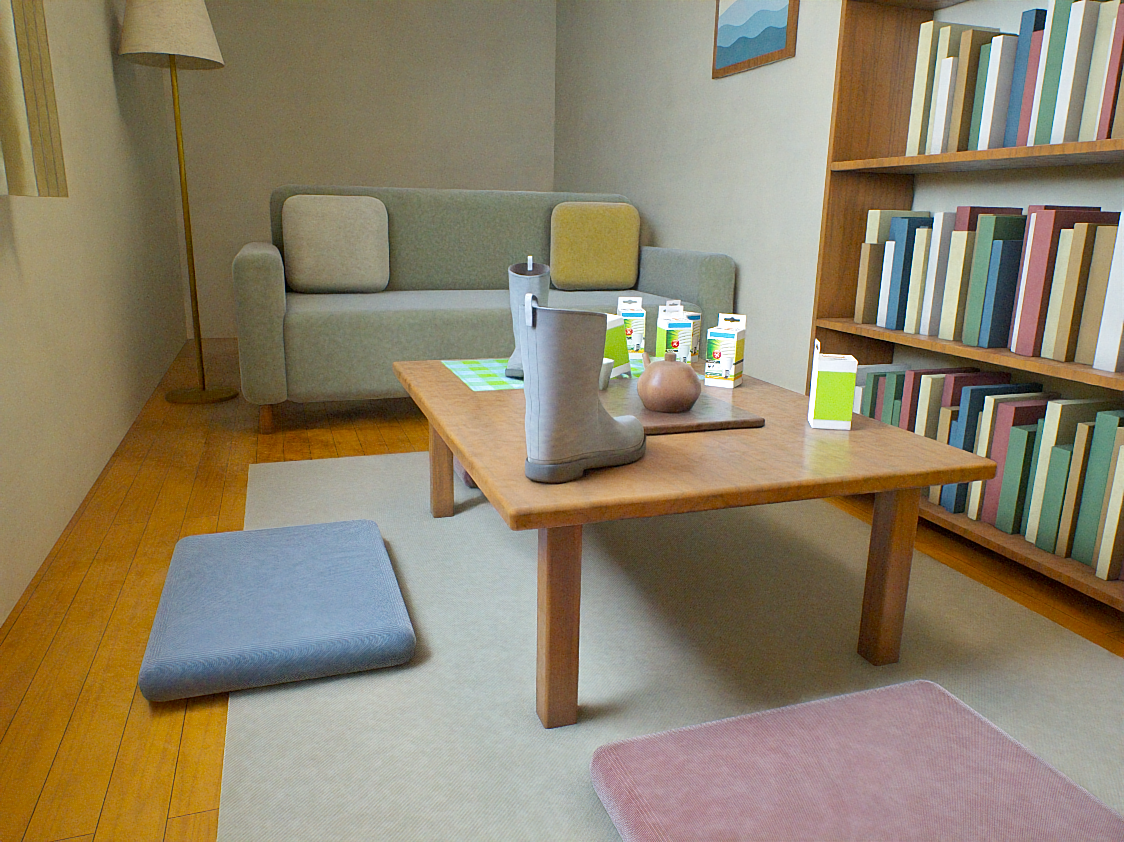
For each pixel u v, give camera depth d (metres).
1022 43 1.660
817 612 1.509
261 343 2.538
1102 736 1.159
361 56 4.524
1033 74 1.637
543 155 4.981
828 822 0.888
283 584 1.427
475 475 1.146
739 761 0.985
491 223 3.350
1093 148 1.439
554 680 1.134
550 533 1.078
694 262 3.049
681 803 0.913
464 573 1.643
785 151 2.765
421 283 3.316
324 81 4.494
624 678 1.281
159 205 3.785
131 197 3.036
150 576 1.620
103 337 2.393
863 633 1.351
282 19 4.357
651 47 3.663
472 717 1.174
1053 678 1.305
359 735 1.128
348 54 4.500
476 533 1.850
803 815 0.898
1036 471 1.672
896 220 2.041
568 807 0.999
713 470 1.144
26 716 1.169
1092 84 1.520
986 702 1.236
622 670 1.303
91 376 2.210
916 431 1.944
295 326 2.560
